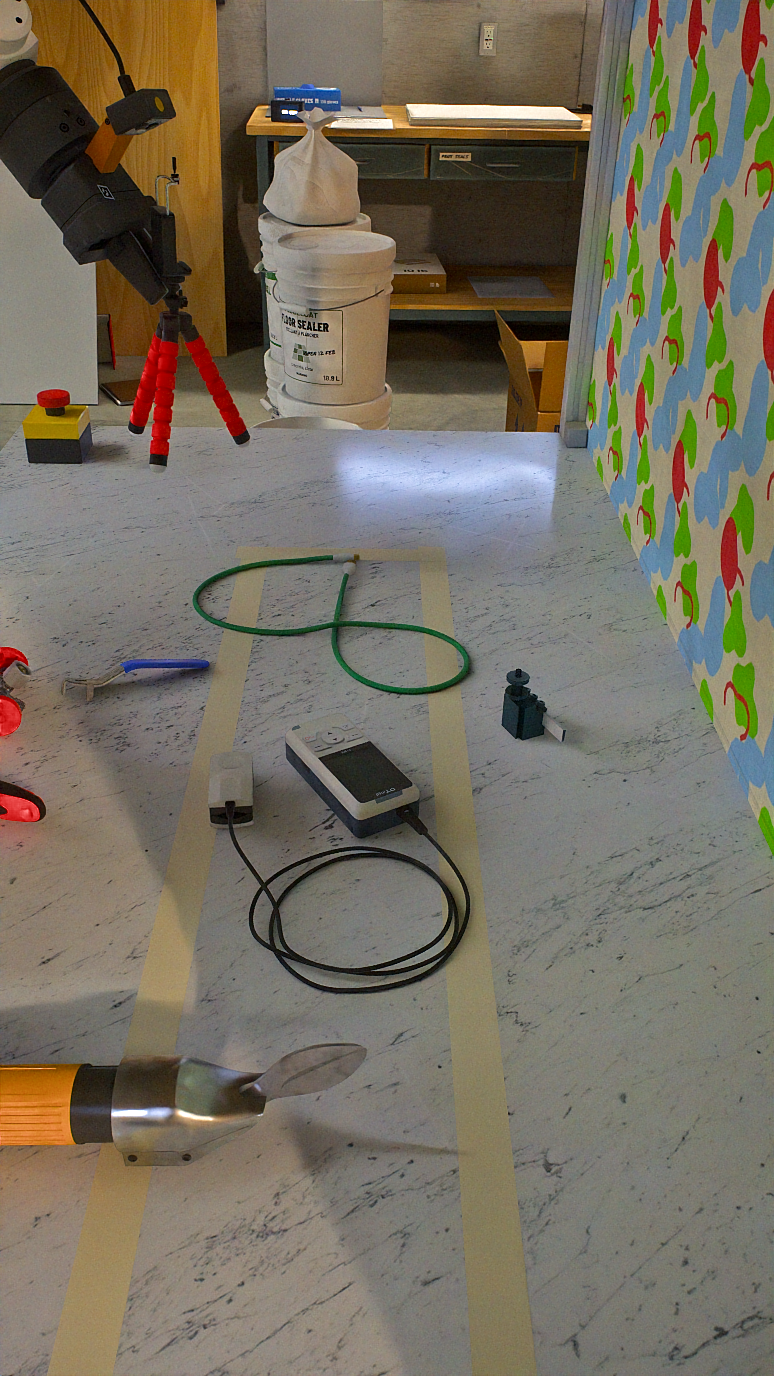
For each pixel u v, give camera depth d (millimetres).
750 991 711
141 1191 586
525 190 4758
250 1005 693
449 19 4418
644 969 725
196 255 4426
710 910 772
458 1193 589
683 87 1076
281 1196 585
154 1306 536
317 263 2719
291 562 1206
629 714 975
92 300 3988
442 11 4403
